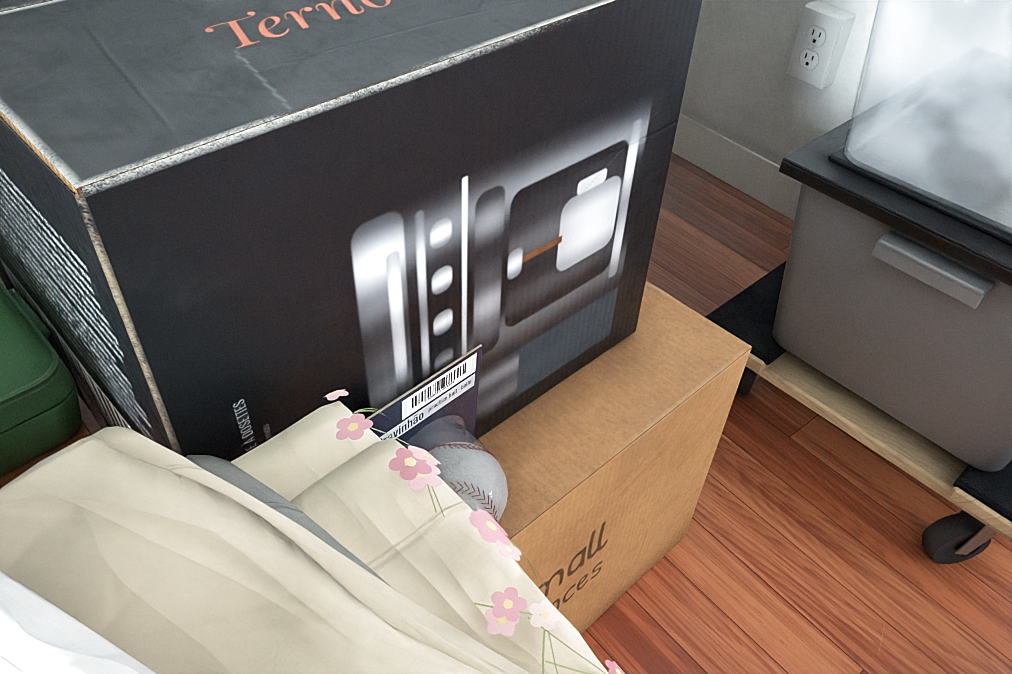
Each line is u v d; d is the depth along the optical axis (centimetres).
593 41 49.9
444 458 56.6
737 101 149.9
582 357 72.2
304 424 35.1
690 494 90.0
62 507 24.7
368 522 30.3
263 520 24.3
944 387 86.7
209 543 23.0
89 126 36.0
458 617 28.3
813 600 93.7
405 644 20.7
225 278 39.8
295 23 45.1
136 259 35.9
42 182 36.6
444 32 44.9
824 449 110.4
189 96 38.4
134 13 45.3
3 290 62.3
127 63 40.7
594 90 52.6
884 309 87.4
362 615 21.2
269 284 42.1
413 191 45.9
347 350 49.2
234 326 41.9
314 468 33.4
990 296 77.4
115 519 23.8
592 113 53.8
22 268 57.7
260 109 37.7
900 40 122.0
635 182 62.4
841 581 95.7
